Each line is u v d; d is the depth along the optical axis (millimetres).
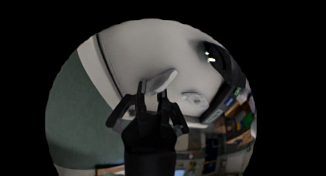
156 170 68
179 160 2677
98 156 292
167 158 76
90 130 248
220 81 86
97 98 267
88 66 69
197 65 83
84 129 211
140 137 100
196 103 167
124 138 94
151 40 57
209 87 117
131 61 101
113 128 99
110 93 154
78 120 176
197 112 218
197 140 2358
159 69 116
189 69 98
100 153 312
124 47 68
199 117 244
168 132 103
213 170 2134
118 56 87
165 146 106
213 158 2421
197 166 2415
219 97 116
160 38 51
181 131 127
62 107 88
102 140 337
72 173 87
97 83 119
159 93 138
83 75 139
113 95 161
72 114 142
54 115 52
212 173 2072
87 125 229
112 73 124
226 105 105
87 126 229
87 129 229
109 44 52
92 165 231
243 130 391
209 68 75
